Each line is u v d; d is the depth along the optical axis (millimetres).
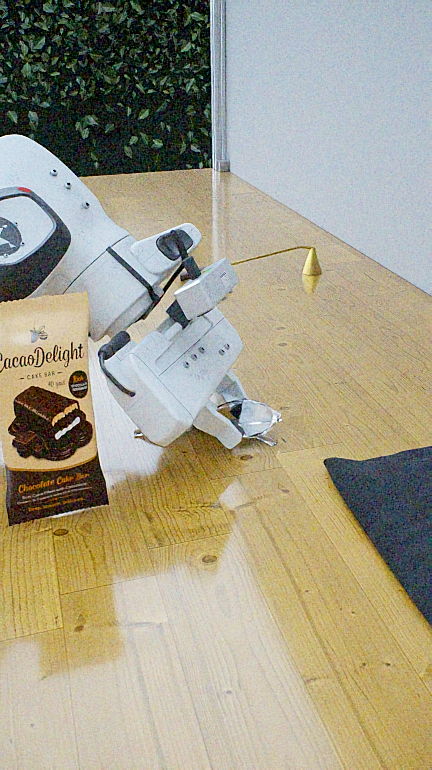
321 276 1010
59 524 517
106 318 561
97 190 1556
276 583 460
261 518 520
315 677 393
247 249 1135
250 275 1019
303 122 1256
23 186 541
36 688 390
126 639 420
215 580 463
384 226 1026
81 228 556
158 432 522
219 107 1690
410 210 952
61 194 553
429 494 529
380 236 1042
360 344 796
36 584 462
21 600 450
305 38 1198
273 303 916
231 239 1189
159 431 522
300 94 1252
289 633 422
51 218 525
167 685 390
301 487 554
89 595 453
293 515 523
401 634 420
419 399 679
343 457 591
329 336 818
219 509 530
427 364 748
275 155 1413
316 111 1197
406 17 896
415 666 399
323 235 1202
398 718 370
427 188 905
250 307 905
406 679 391
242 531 507
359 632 422
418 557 461
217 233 1224
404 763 347
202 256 1105
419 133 905
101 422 649
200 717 372
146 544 496
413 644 413
